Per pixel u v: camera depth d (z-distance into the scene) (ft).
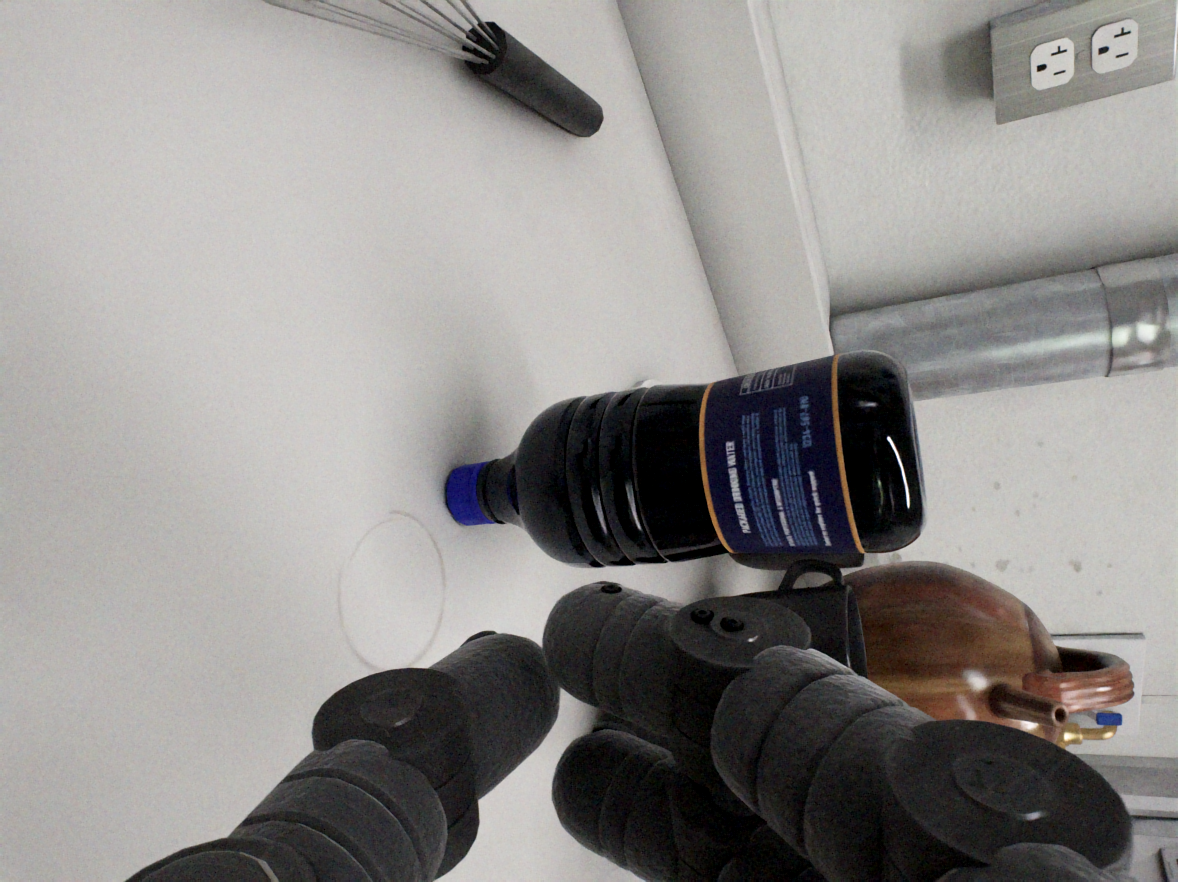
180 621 0.592
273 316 0.716
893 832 0.253
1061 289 2.083
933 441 2.788
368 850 0.311
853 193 2.258
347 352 0.801
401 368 0.879
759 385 0.737
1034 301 2.095
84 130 0.571
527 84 1.116
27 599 0.497
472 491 0.901
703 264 2.172
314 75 0.808
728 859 0.363
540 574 1.108
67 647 0.515
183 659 0.590
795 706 0.309
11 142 0.523
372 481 0.810
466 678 0.418
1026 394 2.564
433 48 0.945
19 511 0.499
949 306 2.209
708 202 2.044
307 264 0.764
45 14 0.555
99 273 0.568
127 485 0.568
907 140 2.123
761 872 0.349
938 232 2.273
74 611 0.522
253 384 0.685
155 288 0.609
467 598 0.939
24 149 0.530
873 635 2.062
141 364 0.590
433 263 0.963
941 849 0.232
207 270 0.655
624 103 1.718
